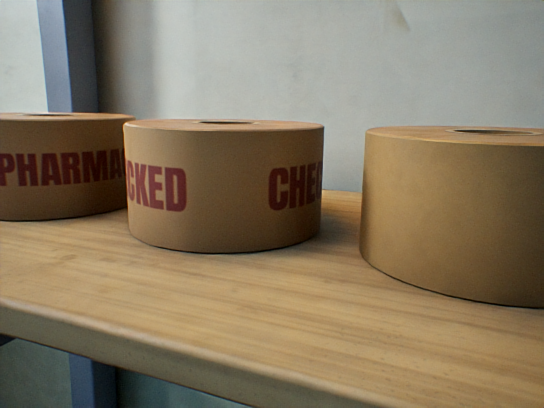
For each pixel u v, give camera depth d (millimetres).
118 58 544
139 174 270
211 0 484
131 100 548
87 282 219
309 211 285
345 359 157
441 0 399
